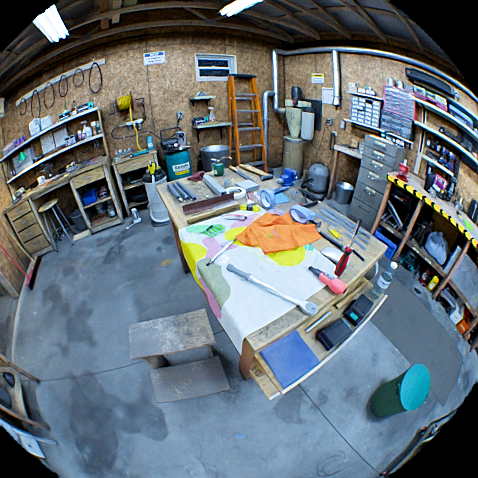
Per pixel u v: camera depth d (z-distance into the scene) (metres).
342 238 0.739
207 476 0.421
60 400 0.654
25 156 1.317
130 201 2.607
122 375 0.963
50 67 0.959
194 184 1.226
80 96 1.580
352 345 1.036
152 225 2.319
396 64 0.840
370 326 1.114
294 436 0.621
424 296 1.151
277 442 0.607
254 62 2.313
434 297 1.058
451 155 0.767
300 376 0.499
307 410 0.750
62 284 1.578
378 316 1.159
